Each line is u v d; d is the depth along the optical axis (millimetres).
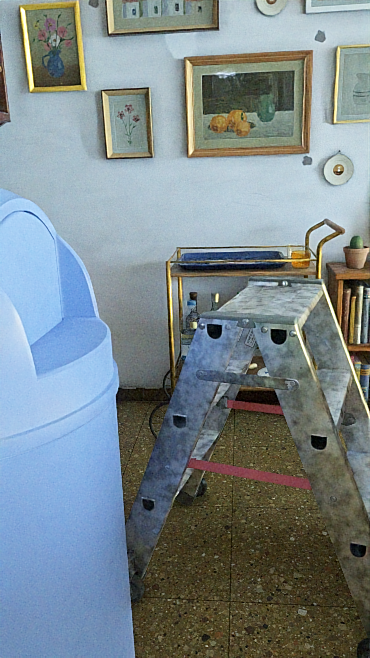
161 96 2192
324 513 1152
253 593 1397
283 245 2247
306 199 2251
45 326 872
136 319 2475
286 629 1285
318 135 2175
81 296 944
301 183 2234
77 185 2328
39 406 696
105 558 852
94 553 822
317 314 1437
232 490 1844
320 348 1460
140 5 2095
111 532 866
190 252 2362
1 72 2118
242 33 2098
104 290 2451
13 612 739
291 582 1429
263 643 1250
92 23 2141
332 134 2169
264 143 2196
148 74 2174
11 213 759
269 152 2189
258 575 1458
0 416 667
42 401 698
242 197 2274
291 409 1114
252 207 2282
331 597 1375
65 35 2150
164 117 2214
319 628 1285
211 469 1267
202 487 1789
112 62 2174
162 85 2180
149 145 2225
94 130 2256
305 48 2091
